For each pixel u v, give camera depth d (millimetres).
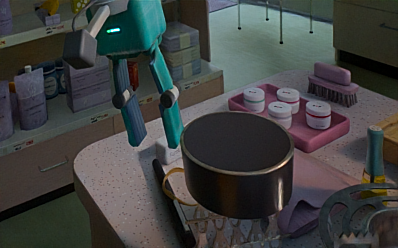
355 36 2541
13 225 1767
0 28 1745
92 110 1890
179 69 2021
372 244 349
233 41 3233
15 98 1885
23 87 1785
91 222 664
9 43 1724
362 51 2515
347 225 384
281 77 799
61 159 1808
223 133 410
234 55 2999
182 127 486
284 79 790
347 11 2564
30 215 1808
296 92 675
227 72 2773
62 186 1826
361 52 2522
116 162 631
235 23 3583
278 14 3637
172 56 1999
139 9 442
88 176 610
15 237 1704
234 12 3846
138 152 646
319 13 3427
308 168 549
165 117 472
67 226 1719
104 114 1862
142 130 517
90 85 1889
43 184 1791
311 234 464
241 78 2670
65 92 2060
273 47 3030
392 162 541
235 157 375
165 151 601
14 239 1695
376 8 2401
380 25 2357
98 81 1901
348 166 554
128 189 573
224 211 369
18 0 2010
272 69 2723
